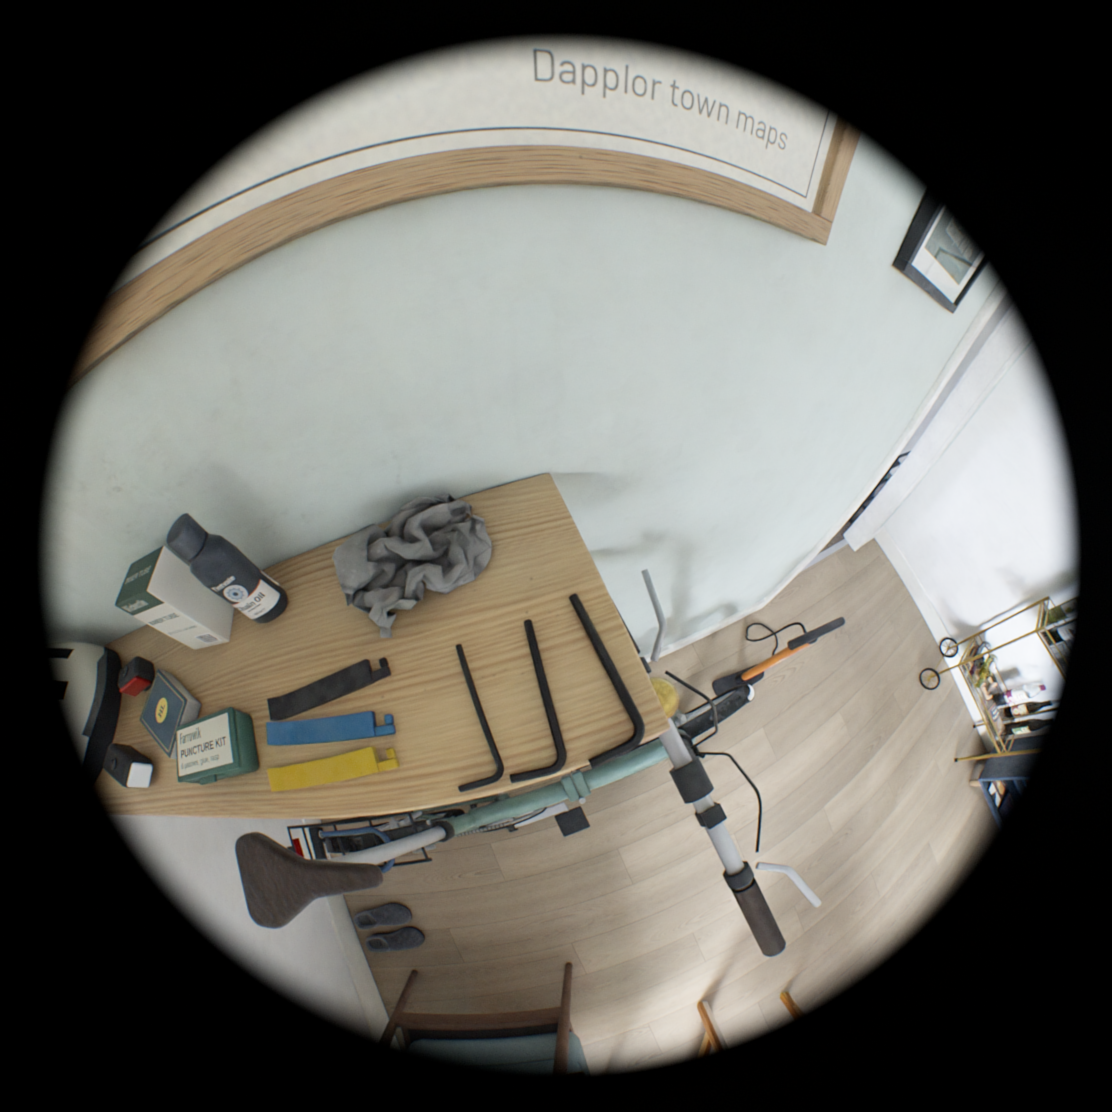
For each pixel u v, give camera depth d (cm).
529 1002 52.1
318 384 16.6
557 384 24.0
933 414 142.5
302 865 23.3
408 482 26.4
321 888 21.8
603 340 21.8
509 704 20.2
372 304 14.2
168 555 15.4
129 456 10.7
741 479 44.7
